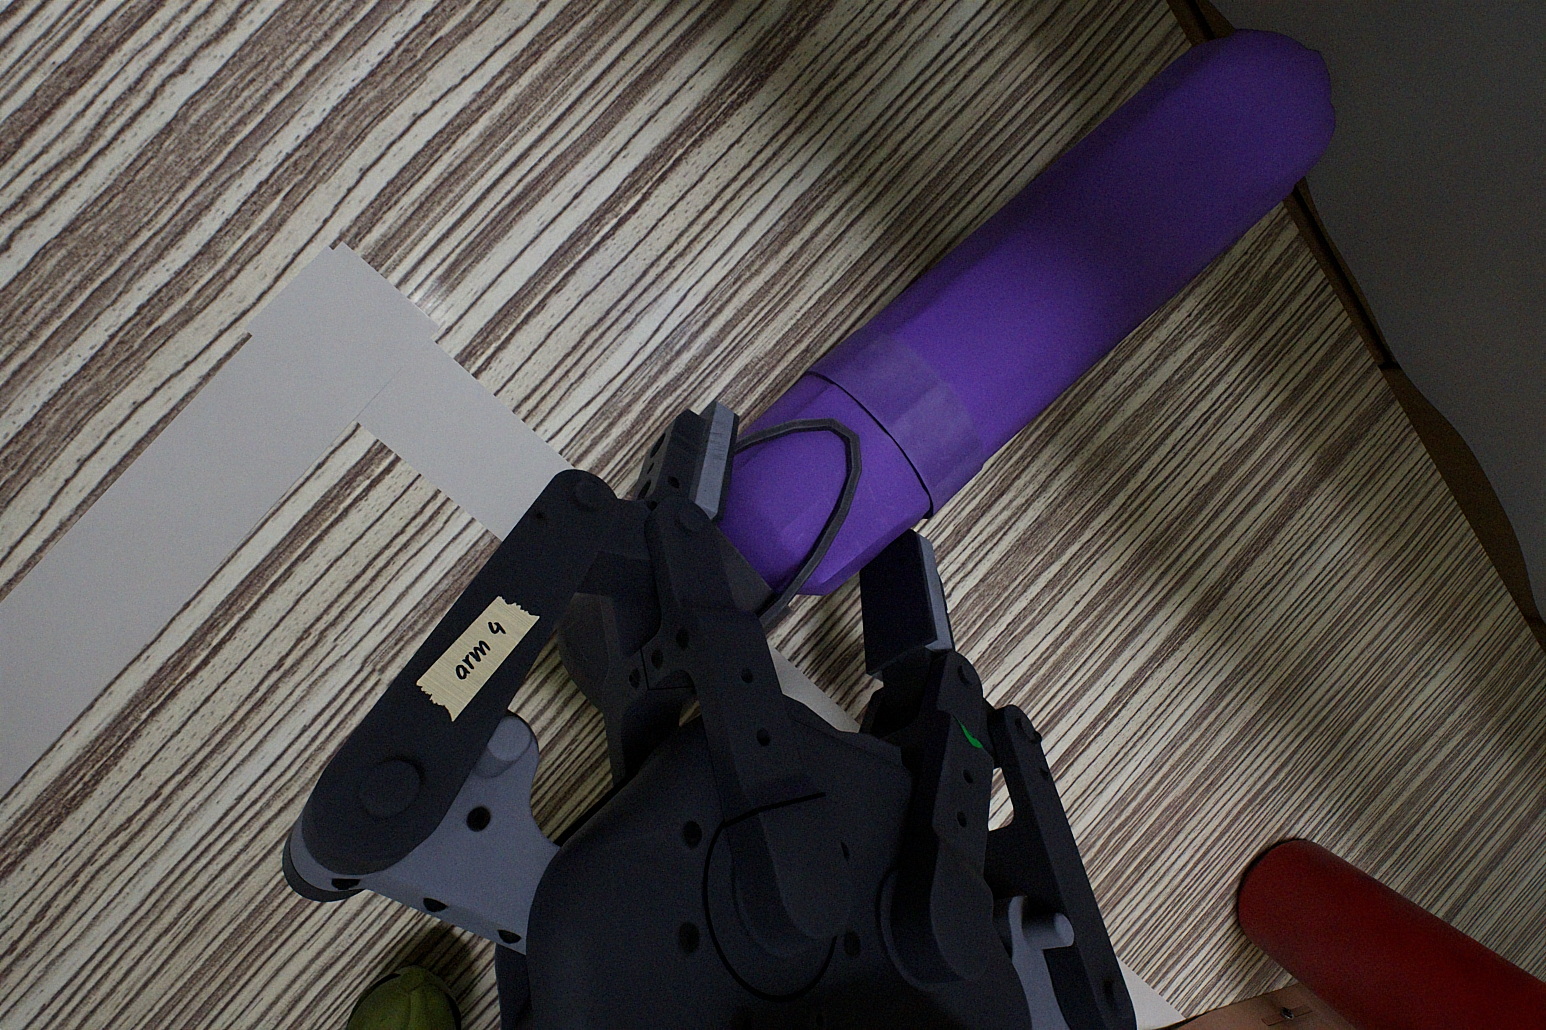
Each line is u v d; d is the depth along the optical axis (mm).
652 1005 62
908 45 180
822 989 74
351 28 150
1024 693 227
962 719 123
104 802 165
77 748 161
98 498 154
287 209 153
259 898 178
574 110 163
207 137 147
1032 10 186
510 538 82
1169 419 221
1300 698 259
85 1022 173
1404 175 195
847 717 211
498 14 156
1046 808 123
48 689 158
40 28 137
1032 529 216
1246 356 224
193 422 155
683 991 64
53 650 156
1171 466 225
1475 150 178
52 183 142
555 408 174
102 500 154
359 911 185
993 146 190
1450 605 270
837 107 178
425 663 66
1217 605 240
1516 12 158
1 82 137
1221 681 247
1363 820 280
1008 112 190
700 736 86
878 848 92
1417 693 275
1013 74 188
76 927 168
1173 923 264
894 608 152
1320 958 235
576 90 163
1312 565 248
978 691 132
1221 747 253
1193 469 227
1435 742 283
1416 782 284
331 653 172
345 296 158
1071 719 233
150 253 148
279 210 152
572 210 167
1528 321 199
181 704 165
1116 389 214
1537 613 487
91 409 150
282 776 174
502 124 160
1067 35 190
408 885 61
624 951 63
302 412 160
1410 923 224
